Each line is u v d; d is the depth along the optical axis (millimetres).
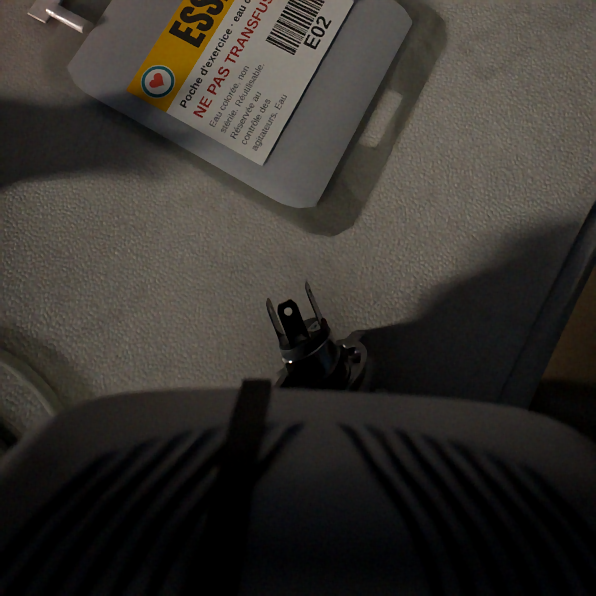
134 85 281
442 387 236
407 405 81
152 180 271
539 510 70
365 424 76
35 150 281
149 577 64
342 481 68
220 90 276
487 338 239
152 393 83
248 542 65
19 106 288
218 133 270
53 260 265
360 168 261
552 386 877
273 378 243
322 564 64
